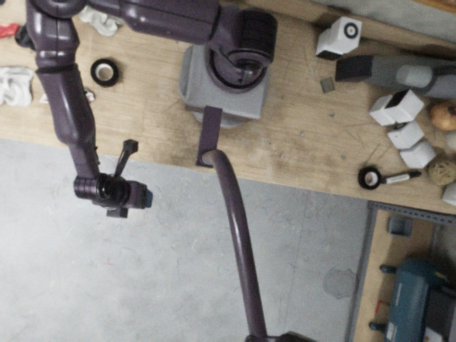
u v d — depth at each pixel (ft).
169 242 5.637
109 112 2.667
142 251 5.562
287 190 5.974
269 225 5.953
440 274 5.049
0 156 5.062
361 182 3.063
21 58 2.520
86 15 2.563
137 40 2.671
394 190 3.201
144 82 2.703
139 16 1.390
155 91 2.724
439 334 4.811
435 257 6.221
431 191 3.281
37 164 5.168
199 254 5.748
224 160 1.544
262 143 2.923
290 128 2.962
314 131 3.007
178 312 5.744
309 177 3.026
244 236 1.427
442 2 2.365
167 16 1.440
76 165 1.667
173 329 5.747
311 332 6.249
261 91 2.298
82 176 1.731
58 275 5.333
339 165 3.075
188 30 1.518
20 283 5.233
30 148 5.134
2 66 2.500
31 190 5.176
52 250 5.292
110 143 2.684
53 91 1.404
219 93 2.245
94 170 1.725
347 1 2.609
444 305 4.708
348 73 2.881
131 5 1.369
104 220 5.414
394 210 5.527
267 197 5.912
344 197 6.195
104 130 2.669
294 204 6.016
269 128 2.926
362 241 6.327
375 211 6.036
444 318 4.676
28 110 2.553
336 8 2.739
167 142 2.769
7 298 5.212
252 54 1.695
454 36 2.859
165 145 2.767
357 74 2.815
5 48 2.496
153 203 5.545
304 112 2.977
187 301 5.762
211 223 5.752
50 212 5.250
